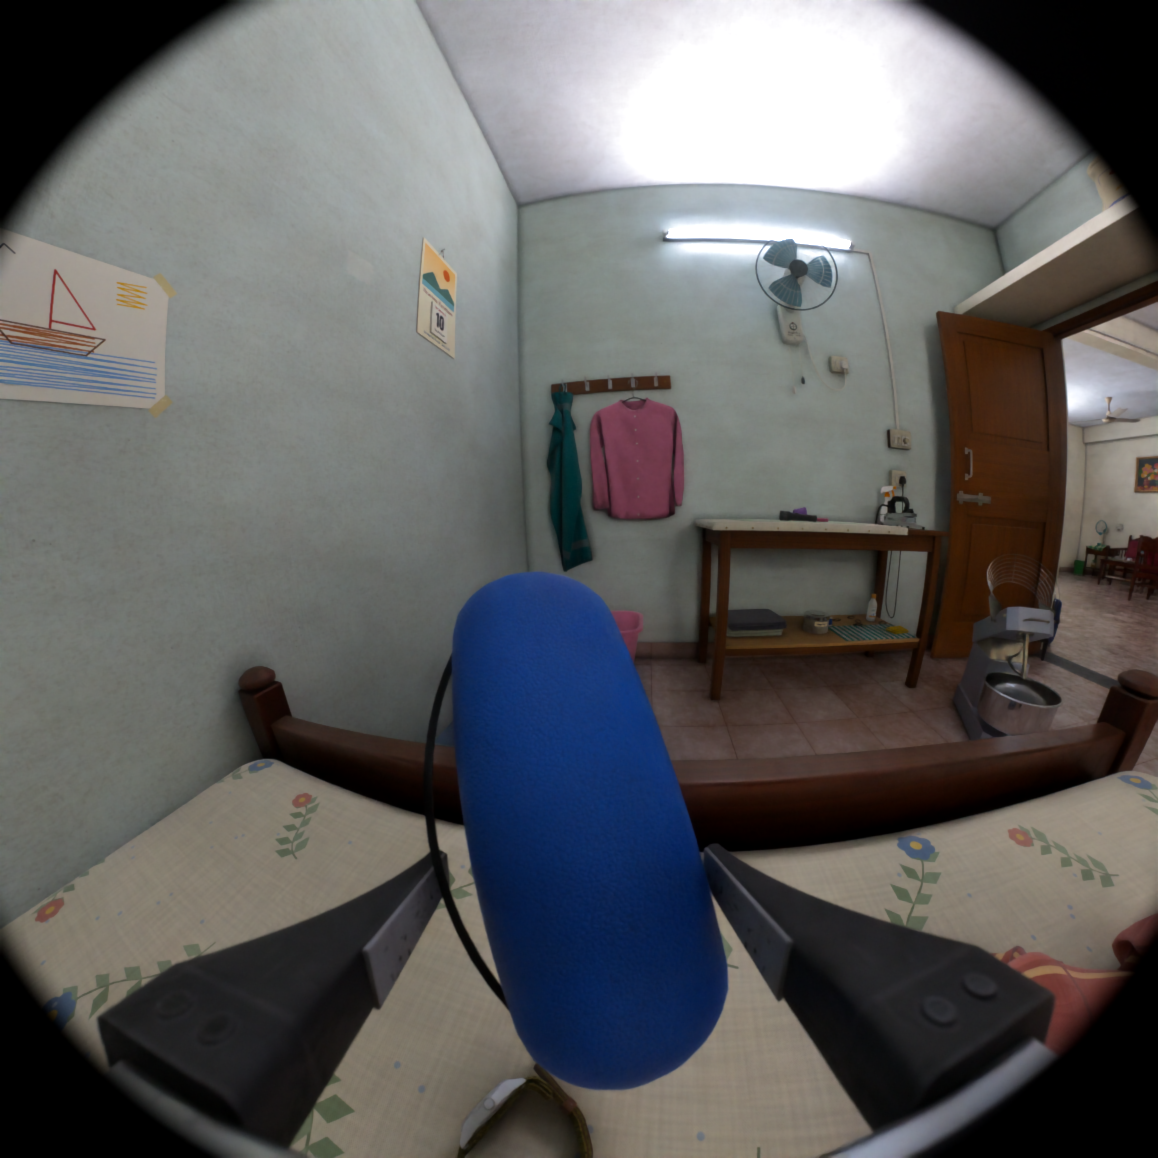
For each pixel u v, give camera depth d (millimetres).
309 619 617
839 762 297
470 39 513
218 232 277
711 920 63
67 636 193
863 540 1234
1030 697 694
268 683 449
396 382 844
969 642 1402
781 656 1867
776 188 1239
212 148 199
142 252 190
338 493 689
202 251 267
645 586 1953
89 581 221
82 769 185
